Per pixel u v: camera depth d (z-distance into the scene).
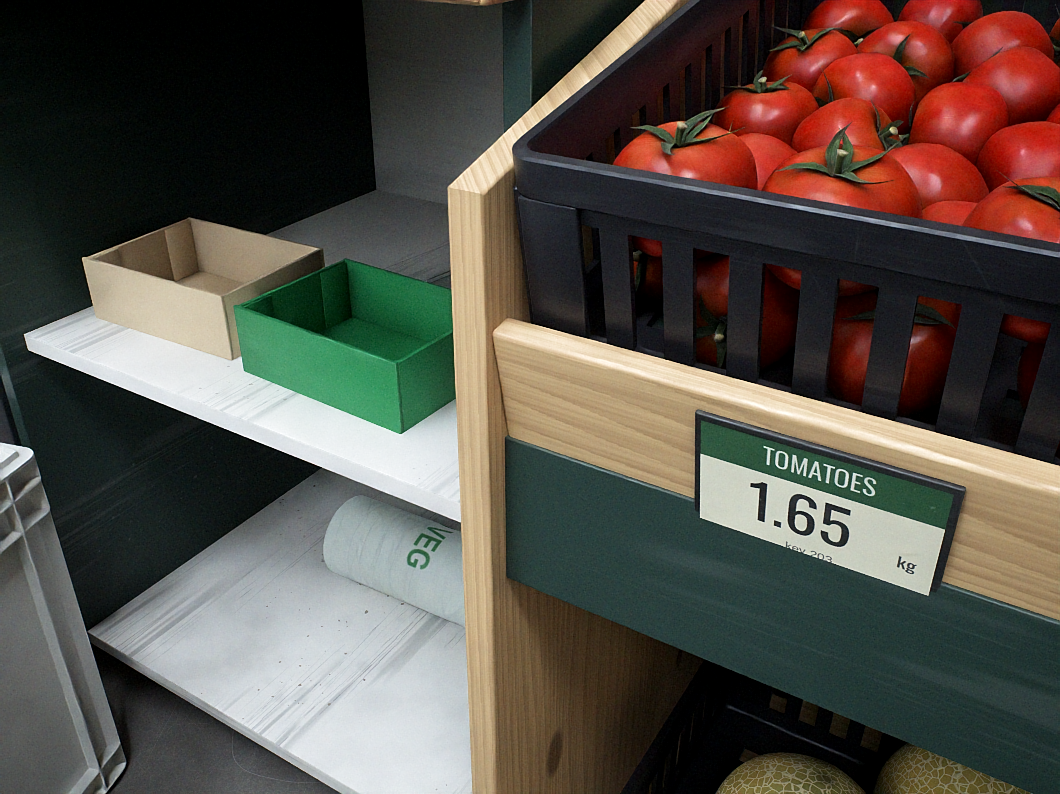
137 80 0.969
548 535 0.514
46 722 0.934
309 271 0.950
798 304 0.424
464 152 1.229
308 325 0.914
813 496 0.406
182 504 1.177
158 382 0.850
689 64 0.548
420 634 1.098
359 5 1.212
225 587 1.166
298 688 1.026
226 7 1.039
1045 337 0.344
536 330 0.456
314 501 1.322
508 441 0.500
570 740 0.720
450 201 0.434
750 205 0.364
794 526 0.423
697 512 0.453
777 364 0.456
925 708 0.431
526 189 0.419
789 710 0.924
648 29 0.521
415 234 1.179
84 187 0.950
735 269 0.390
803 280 0.376
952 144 0.519
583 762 0.761
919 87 0.602
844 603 0.430
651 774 0.785
